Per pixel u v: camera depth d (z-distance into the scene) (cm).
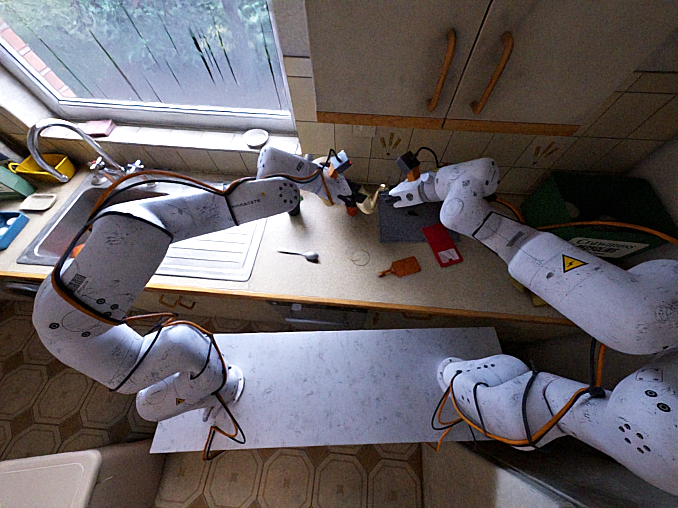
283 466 134.9
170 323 46.9
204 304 127.0
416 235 101.6
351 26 40.9
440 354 81.7
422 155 99.3
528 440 37.1
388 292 89.8
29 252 96.8
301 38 68.8
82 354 37.8
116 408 147.6
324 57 45.2
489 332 85.3
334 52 44.4
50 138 109.2
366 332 85.0
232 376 73.9
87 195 114.2
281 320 149.3
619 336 26.3
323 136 95.4
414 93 49.4
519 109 50.5
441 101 50.4
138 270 34.0
